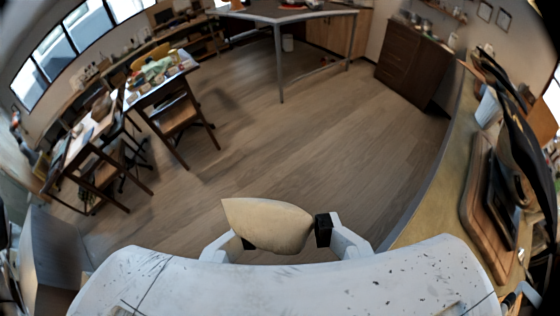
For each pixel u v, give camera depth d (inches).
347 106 67.11
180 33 96.79
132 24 69.30
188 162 59.63
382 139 56.69
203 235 45.31
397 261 2.09
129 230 46.60
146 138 70.02
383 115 63.09
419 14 42.49
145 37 74.70
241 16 52.89
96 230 46.28
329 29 80.61
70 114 71.25
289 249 3.69
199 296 2.01
